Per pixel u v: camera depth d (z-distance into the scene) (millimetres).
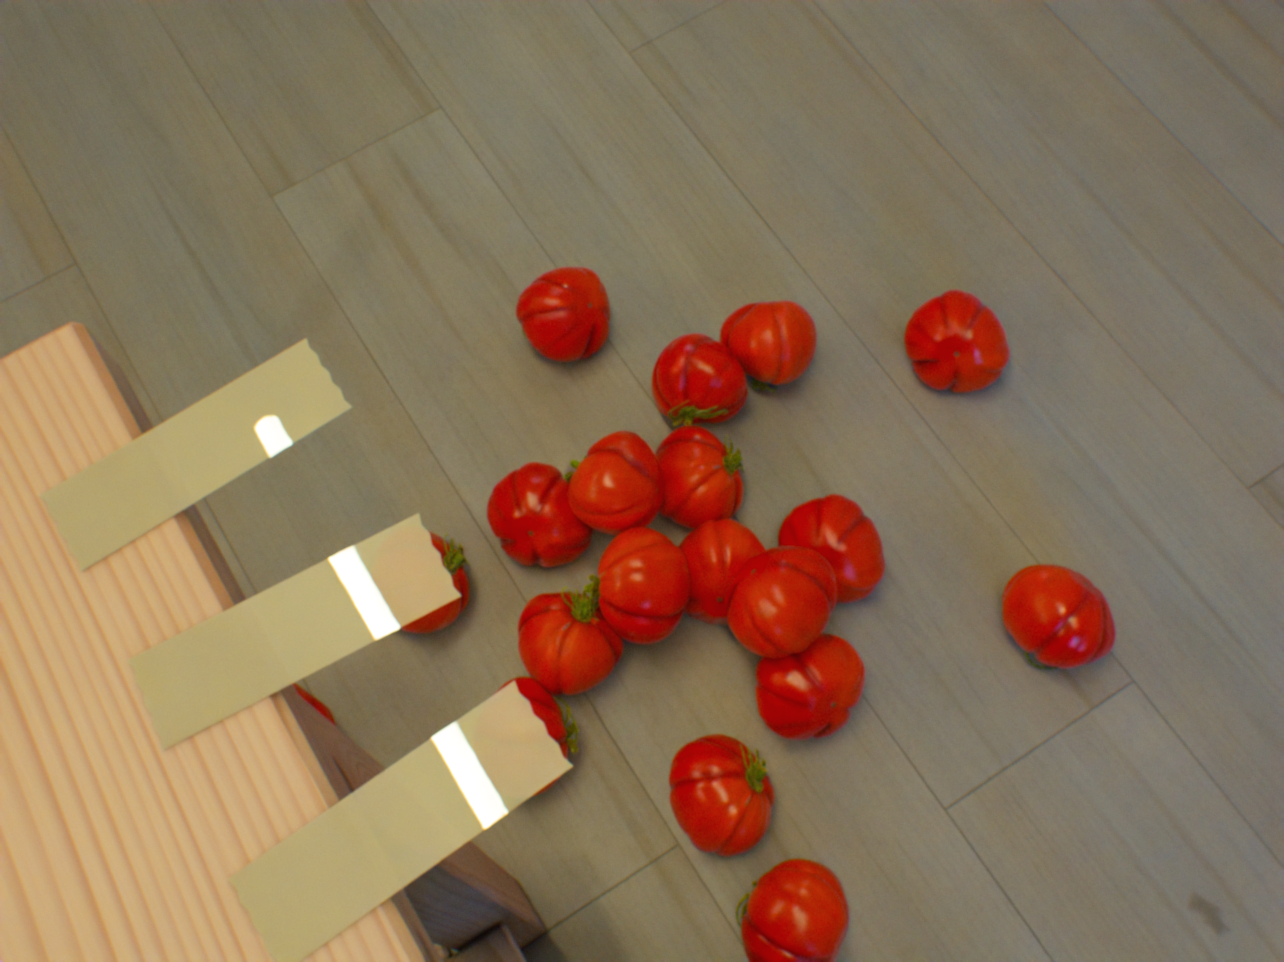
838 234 1205
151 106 1291
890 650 1057
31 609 251
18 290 1217
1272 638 1049
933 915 980
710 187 1230
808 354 1100
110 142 1277
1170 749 1019
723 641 1065
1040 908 979
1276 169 1213
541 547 1047
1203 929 969
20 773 240
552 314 1107
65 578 253
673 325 1176
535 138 1259
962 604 1069
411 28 1315
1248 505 1091
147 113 1288
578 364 1165
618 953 978
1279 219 1193
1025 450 1118
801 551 963
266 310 1199
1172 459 1109
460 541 1107
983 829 1002
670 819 1014
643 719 1044
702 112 1263
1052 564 1079
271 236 1229
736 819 943
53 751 241
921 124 1248
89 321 1202
